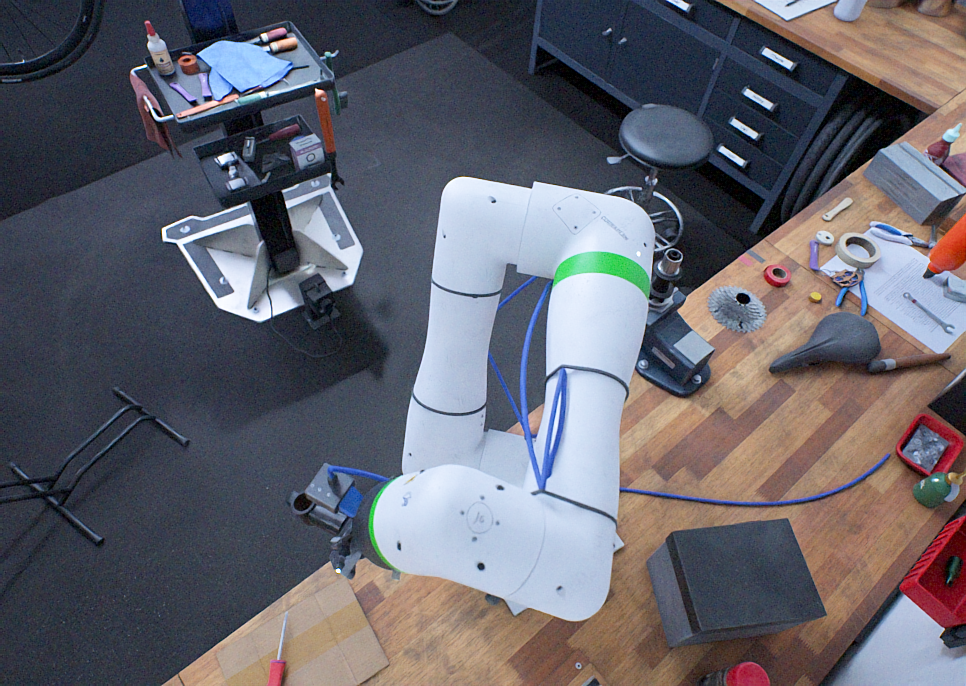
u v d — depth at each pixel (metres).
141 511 2.005
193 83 1.677
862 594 1.141
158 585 1.882
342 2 3.793
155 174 2.881
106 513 1.997
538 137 3.151
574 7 2.987
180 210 2.760
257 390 2.272
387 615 1.086
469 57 3.523
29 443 2.118
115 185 2.829
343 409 2.245
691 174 3.052
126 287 2.508
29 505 2.000
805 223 1.683
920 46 2.209
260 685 1.013
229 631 1.820
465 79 3.403
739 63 2.481
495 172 2.989
